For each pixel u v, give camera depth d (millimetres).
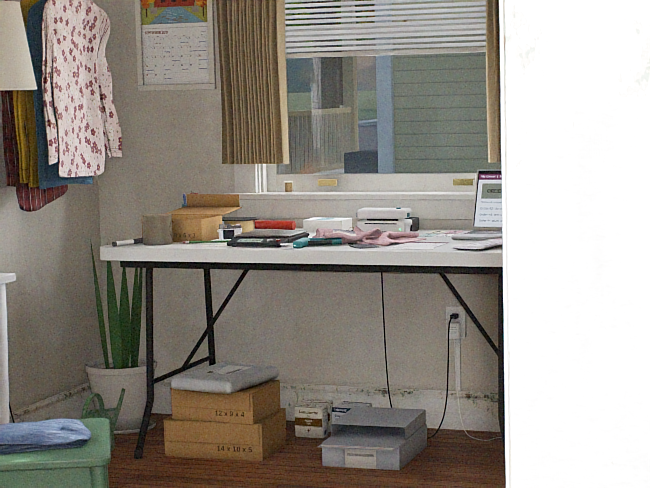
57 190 5347
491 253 4712
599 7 927
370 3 5520
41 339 5614
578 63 935
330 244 5024
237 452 5221
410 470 5020
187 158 5865
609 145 934
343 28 5648
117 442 5529
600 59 930
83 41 5227
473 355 5559
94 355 5995
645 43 920
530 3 941
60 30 5047
